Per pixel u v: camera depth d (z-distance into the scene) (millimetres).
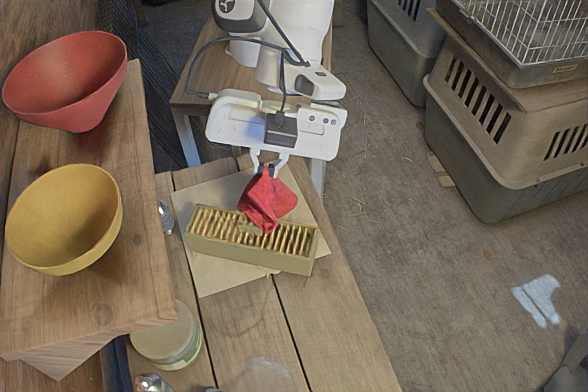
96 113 452
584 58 1156
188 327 617
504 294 1597
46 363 385
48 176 378
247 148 2071
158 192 854
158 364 611
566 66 1196
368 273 1672
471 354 1464
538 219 1801
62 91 502
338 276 740
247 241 736
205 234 742
